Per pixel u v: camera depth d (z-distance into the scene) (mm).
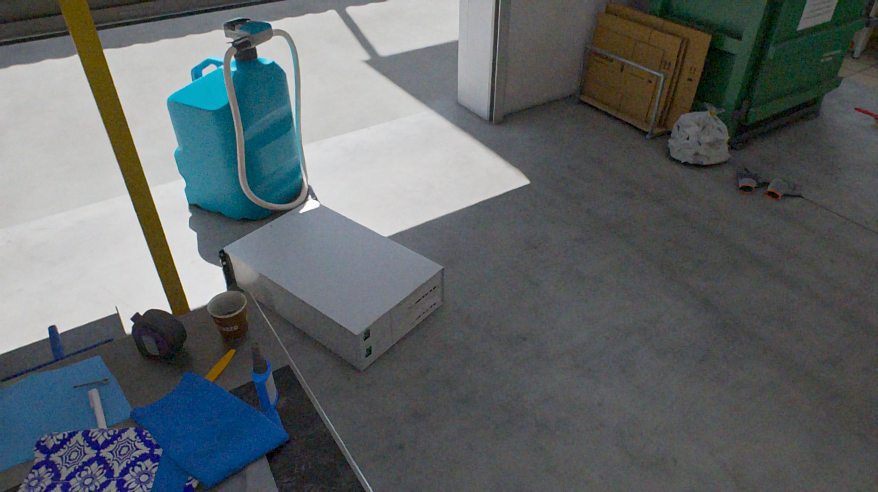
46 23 2093
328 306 2029
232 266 2307
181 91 2474
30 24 2069
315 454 773
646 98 3402
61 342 1512
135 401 840
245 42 2304
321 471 754
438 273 2193
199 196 2751
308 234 2355
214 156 2547
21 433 792
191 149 2592
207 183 2671
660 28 3258
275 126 2649
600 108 3638
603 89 3642
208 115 2424
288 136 2711
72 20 1291
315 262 2216
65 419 815
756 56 2987
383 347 2092
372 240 2325
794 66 3137
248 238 2332
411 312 2151
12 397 835
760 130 3389
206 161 2590
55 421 813
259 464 749
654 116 3297
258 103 2481
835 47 3284
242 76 2389
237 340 933
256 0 2408
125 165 1504
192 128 2513
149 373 880
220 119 2420
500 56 3286
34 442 785
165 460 751
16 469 756
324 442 787
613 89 3579
